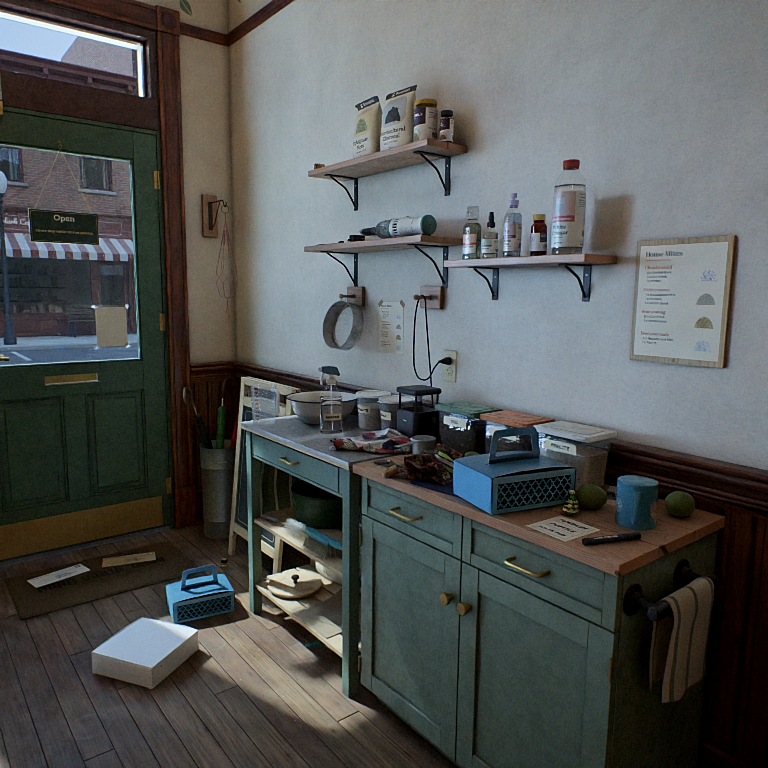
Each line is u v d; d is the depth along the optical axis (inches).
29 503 120.88
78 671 86.13
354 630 80.18
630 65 63.75
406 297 94.15
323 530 94.95
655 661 51.57
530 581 55.92
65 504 124.30
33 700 79.94
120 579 112.68
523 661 57.73
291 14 112.91
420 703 70.32
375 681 76.49
